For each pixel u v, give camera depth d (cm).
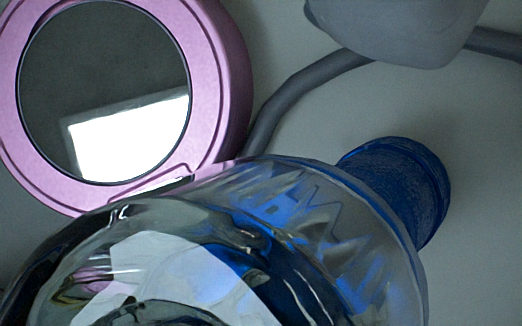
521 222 25.1
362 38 7.7
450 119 25.2
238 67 25.3
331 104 25.9
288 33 26.0
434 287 25.8
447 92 25.1
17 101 26.3
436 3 7.1
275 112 25.7
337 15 7.5
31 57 26.0
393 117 25.6
